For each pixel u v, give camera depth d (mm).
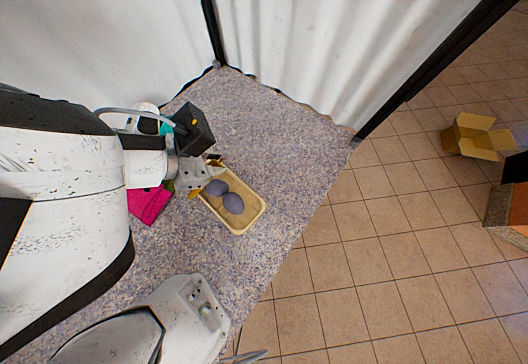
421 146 1421
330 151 534
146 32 461
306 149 538
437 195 1248
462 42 256
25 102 87
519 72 1774
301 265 1075
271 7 431
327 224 1175
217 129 574
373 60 373
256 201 468
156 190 457
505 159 1358
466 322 946
